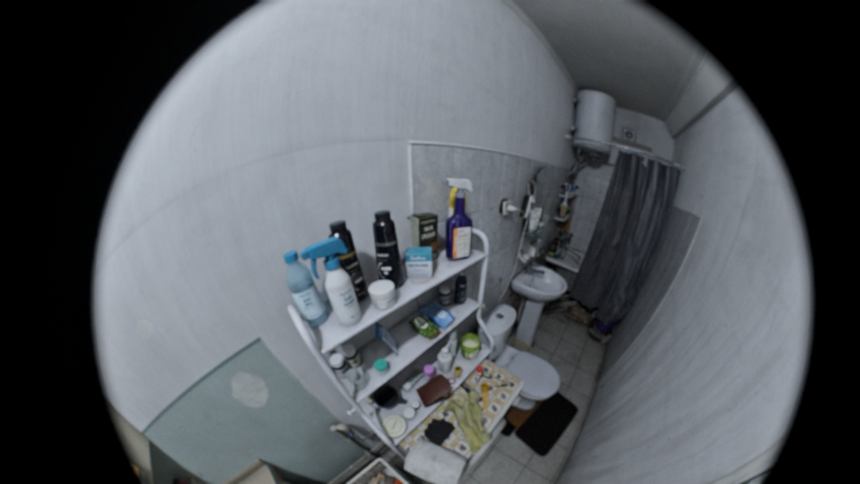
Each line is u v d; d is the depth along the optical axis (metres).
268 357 0.455
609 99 1.033
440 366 0.909
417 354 0.721
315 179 0.387
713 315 0.434
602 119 1.207
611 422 0.991
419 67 0.374
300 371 0.566
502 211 1.118
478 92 0.582
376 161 0.486
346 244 0.442
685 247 0.836
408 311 0.895
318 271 0.508
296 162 0.328
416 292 0.583
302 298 0.401
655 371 0.800
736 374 0.206
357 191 0.493
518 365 1.515
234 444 0.365
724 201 0.360
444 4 0.199
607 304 1.963
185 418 0.203
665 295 1.024
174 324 0.193
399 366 0.676
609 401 1.231
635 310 1.631
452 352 0.966
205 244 0.231
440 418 0.805
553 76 0.873
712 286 0.480
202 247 0.227
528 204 1.259
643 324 1.282
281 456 0.561
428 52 0.348
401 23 0.217
